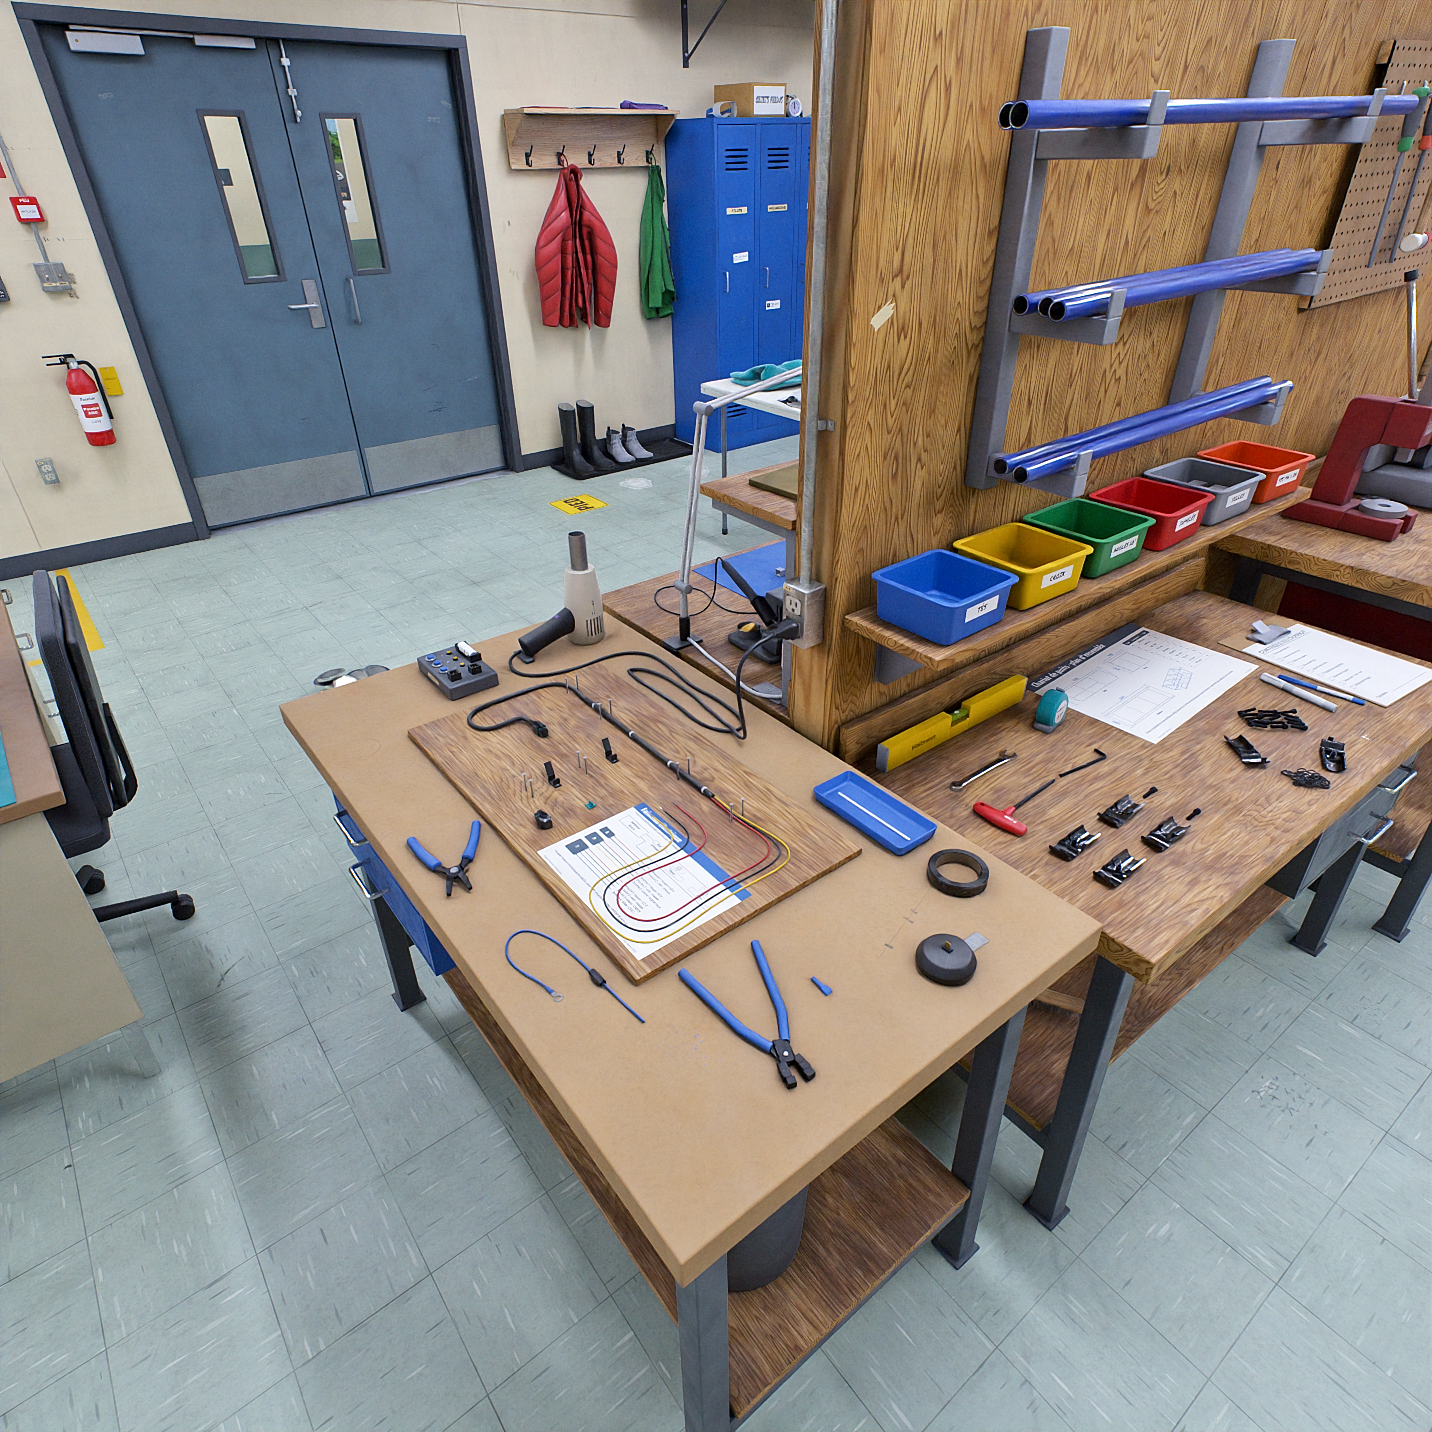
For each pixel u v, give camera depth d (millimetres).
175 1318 1583
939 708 1743
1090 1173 1768
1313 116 1426
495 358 5291
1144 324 1688
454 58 4571
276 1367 1516
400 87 4531
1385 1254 1647
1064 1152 1583
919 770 1615
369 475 5176
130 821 2736
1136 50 1378
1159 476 1838
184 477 4535
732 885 1277
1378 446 2305
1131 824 1481
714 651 1945
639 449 5800
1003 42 1216
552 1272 1627
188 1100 1934
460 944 1210
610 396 5811
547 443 5672
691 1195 919
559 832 1386
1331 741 1653
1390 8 1756
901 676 1575
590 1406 1459
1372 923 2317
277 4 4056
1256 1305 1576
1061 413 1642
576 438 5563
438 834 1405
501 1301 1589
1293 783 1565
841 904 1263
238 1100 1931
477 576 4265
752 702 1792
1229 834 1458
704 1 5188
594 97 5022
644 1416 1447
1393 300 2319
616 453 5735
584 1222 1699
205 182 4215
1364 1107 1887
